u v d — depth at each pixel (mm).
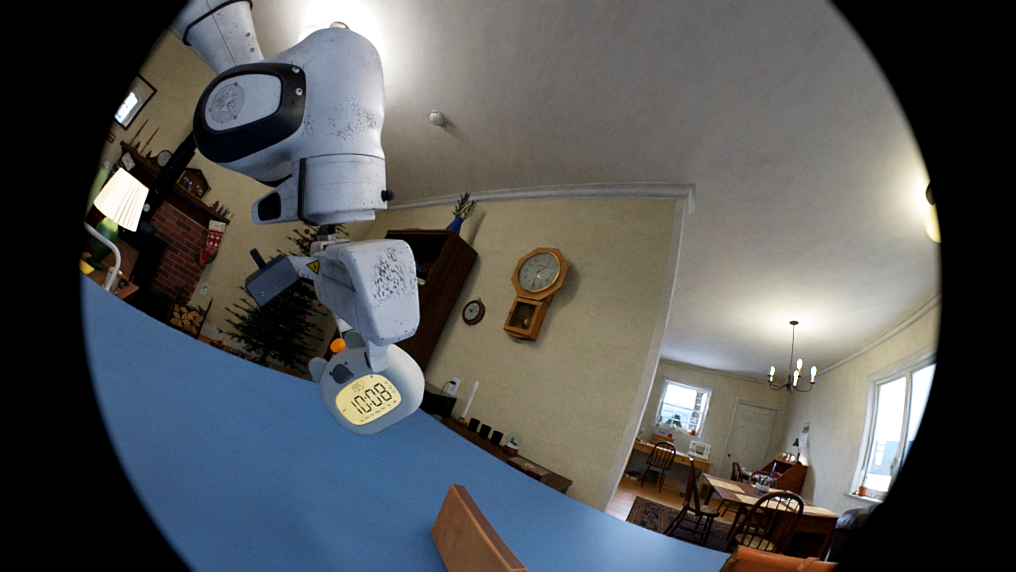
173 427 197
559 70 1205
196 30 109
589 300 1600
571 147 1680
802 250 1433
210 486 171
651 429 5103
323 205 190
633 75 1074
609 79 1148
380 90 205
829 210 1055
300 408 537
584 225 1870
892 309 1163
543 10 924
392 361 261
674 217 1552
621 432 1186
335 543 221
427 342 1923
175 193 1617
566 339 1559
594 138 1540
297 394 601
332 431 522
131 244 1025
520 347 1681
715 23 671
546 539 420
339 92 173
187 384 302
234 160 152
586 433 1264
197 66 1368
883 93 372
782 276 1772
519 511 516
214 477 188
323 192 188
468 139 1949
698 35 756
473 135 1892
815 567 128
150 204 1215
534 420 1424
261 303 173
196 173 1763
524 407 1487
